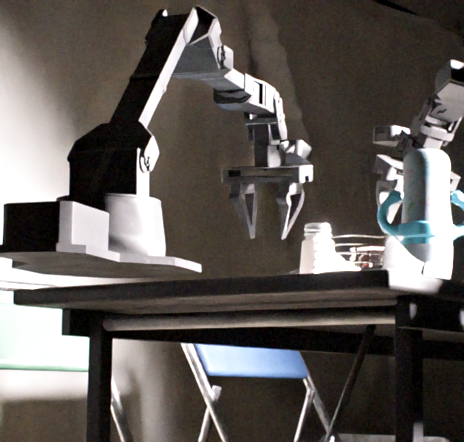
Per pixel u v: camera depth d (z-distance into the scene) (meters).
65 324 1.878
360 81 4.486
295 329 2.315
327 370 4.176
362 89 4.496
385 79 4.605
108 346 1.895
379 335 2.529
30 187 3.201
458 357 2.784
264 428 3.904
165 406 3.557
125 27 3.521
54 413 3.231
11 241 1.392
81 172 1.570
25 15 3.223
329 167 4.262
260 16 3.994
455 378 4.896
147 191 1.570
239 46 3.933
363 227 4.408
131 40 3.520
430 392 4.710
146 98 1.645
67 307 1.853
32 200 3.204
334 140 4.314
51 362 2.475
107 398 1.886
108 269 1.550
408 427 1.573
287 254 4.022
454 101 2.006
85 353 2.545
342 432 4.214
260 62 4.024
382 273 1.483
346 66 4.414
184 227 3.665
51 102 3.282
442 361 4.811
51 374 3.230
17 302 1.828
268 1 3.985
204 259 3.735
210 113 3.812
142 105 1.635
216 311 1.781
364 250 2.104
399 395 1.585
